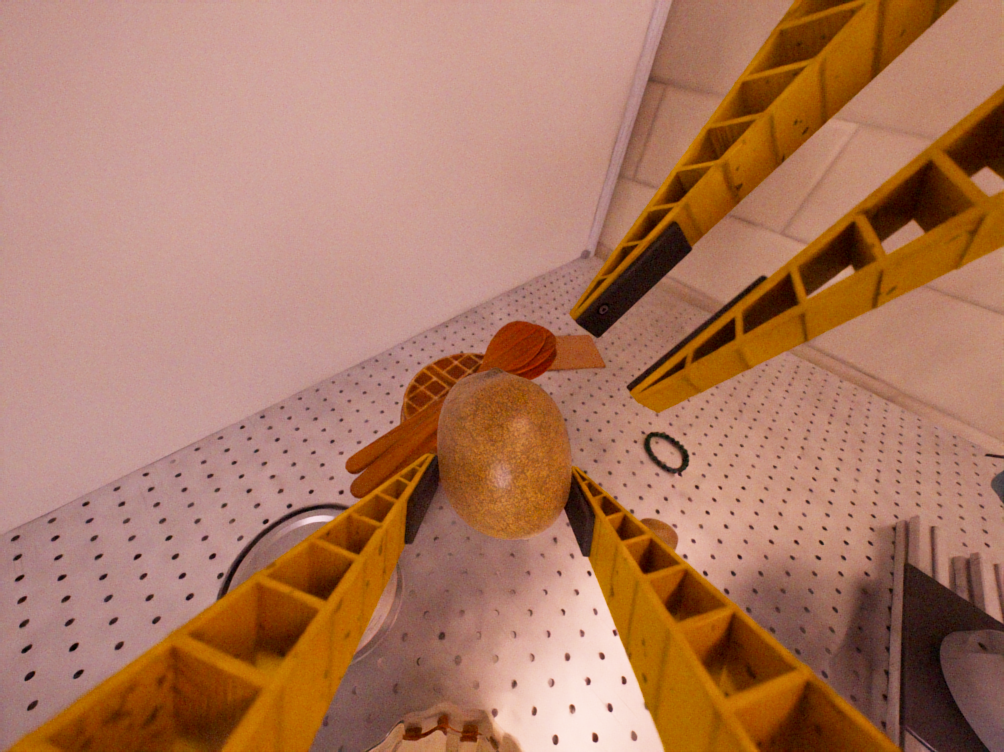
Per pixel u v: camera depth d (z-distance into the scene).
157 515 0.358
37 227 0.242
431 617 0.322
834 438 0.540
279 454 0.419
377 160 0.381
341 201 0.379
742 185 0.073
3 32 0.196
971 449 0.557
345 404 0.481
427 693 0.286
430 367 0.452
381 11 0.310
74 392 0.309
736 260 0.825
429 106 0.389
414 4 0.325
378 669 0.293
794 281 0.053
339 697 0.279
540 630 0.325
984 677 0.285
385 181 0.402
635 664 0.052
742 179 0.072
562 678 0.303
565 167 0.631
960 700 0.292
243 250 0.339
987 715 0.276
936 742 0.275
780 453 0.507
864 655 0.341
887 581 0.394
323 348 0.473
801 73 0.061
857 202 0.637
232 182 0.303
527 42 0.432
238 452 0.415
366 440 0.445
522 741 0.273
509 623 0.326
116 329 0.304
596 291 0.083
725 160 0.067
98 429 0.338
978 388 0.640
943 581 0.371
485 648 0.311
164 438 0.388
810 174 0.665
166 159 0.267
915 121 0.551
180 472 0.391
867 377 0.753
